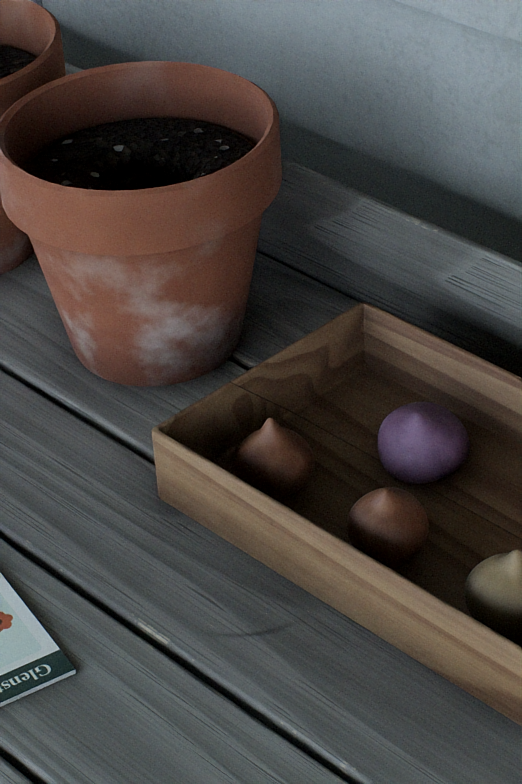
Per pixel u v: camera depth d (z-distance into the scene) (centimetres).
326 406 102.6
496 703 83.4
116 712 85.0
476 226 116.5
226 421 98.6
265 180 99.5
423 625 84.8
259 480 94.4
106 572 92.9
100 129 107.7
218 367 106.9
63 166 104.3
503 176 111.9
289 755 82.3
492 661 82.1
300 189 111.6
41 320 111.9
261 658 87.3
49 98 106.0
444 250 104.6
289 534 89.6
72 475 99.4
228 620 89.6
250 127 105.9
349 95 118.9
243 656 87.5
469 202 116.2
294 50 121.1
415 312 108.9
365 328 104.1
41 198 97.0
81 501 97.6
